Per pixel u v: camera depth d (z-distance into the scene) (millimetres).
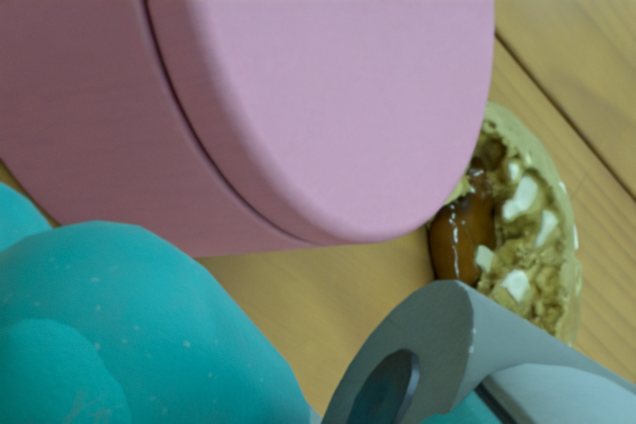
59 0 222
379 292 354
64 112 233
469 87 276
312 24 231
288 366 119
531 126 424
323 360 334
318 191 233
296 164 228
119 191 242
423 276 372
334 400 110
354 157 242
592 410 85
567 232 376
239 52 215
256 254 311
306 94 230
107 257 101
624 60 482
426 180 262
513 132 362
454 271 370
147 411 98
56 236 104
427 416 94
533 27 424
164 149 228
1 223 160
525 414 85
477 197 372
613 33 474
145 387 98
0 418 97
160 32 213
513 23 413
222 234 249
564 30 442
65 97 230
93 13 219
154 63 217
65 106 232
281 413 111
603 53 467
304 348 327
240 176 226
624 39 482
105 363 97
